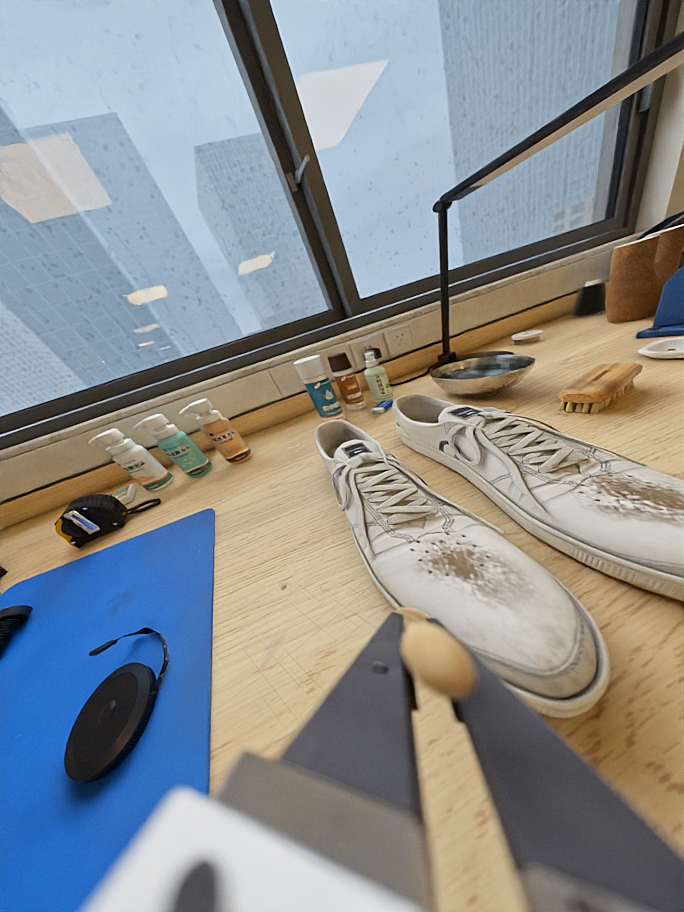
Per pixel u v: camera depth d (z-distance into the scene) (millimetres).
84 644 212
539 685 99
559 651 102
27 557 388
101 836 116
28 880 111
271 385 579
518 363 403
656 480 154
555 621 111
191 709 149
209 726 141
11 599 299
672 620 126
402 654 74
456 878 87
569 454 181
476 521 170
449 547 154
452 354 605
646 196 755
